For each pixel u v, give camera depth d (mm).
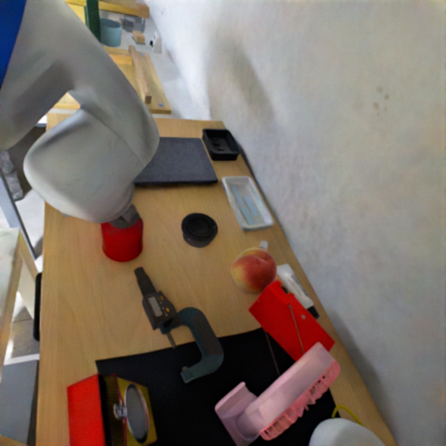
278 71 627
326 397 459
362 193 460
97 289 476
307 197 582
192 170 687
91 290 472
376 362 467
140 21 1486
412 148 381
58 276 473
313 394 277
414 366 409
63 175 229
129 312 466
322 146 530
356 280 488
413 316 402
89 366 405
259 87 702
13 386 819
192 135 818
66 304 449
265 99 683
